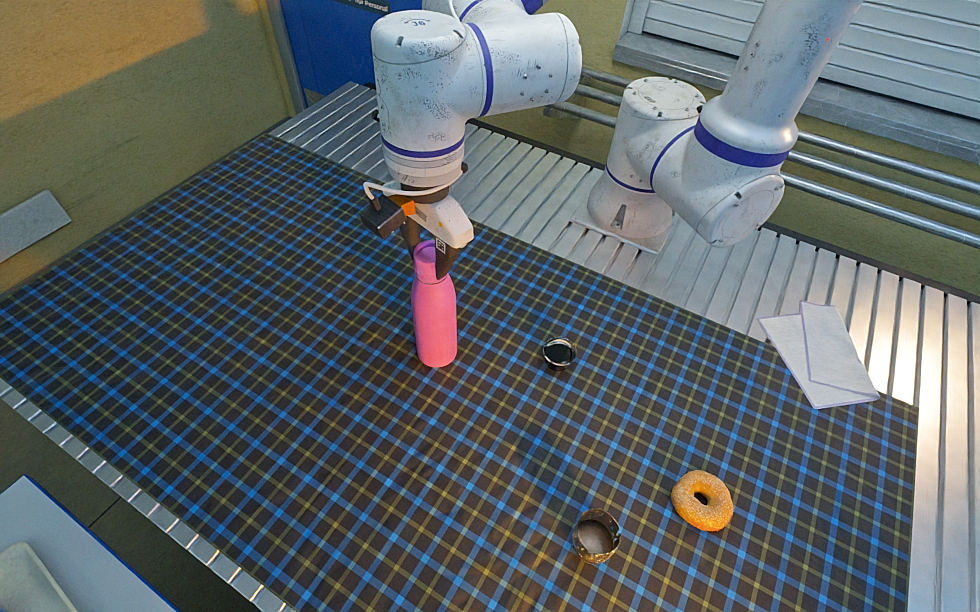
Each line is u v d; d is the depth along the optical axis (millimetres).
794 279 1115
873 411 915
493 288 1075
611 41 1668
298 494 798
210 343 970
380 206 649
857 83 1477
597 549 757
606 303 1057
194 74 2276
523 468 833
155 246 1127
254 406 890
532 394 919
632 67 1687
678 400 919
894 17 1347
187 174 2448
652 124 985
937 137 1365
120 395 897
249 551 745
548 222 1222
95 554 813
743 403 919
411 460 837
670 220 1176
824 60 747
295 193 1252
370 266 1106
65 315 1003
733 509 800
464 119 603
